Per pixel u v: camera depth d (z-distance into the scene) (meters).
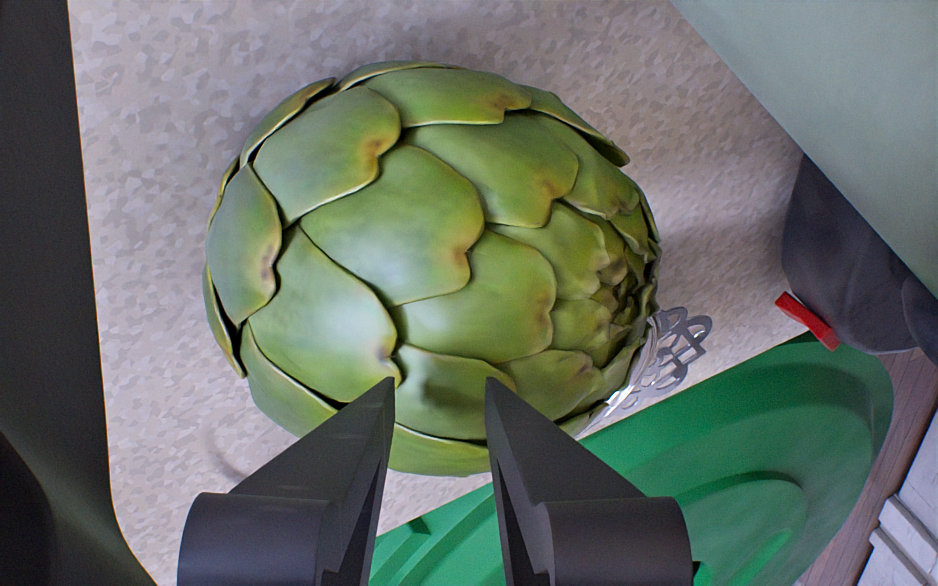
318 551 0.187
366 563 0.235
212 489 0.421
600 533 0.188
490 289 0.260
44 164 0.083
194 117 0.313
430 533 0.974
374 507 0.241
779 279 0.512
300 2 0.305
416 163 0.265
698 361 0.526
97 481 0.081
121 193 0.318
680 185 0.434
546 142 0.271
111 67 0.292
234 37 0.302
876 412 1.221
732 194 0.453
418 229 0.259
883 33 0.238
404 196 0.262
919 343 0.379
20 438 0.070
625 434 0.985
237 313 0.285
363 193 0.266
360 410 0.241
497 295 0.260
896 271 0.451
